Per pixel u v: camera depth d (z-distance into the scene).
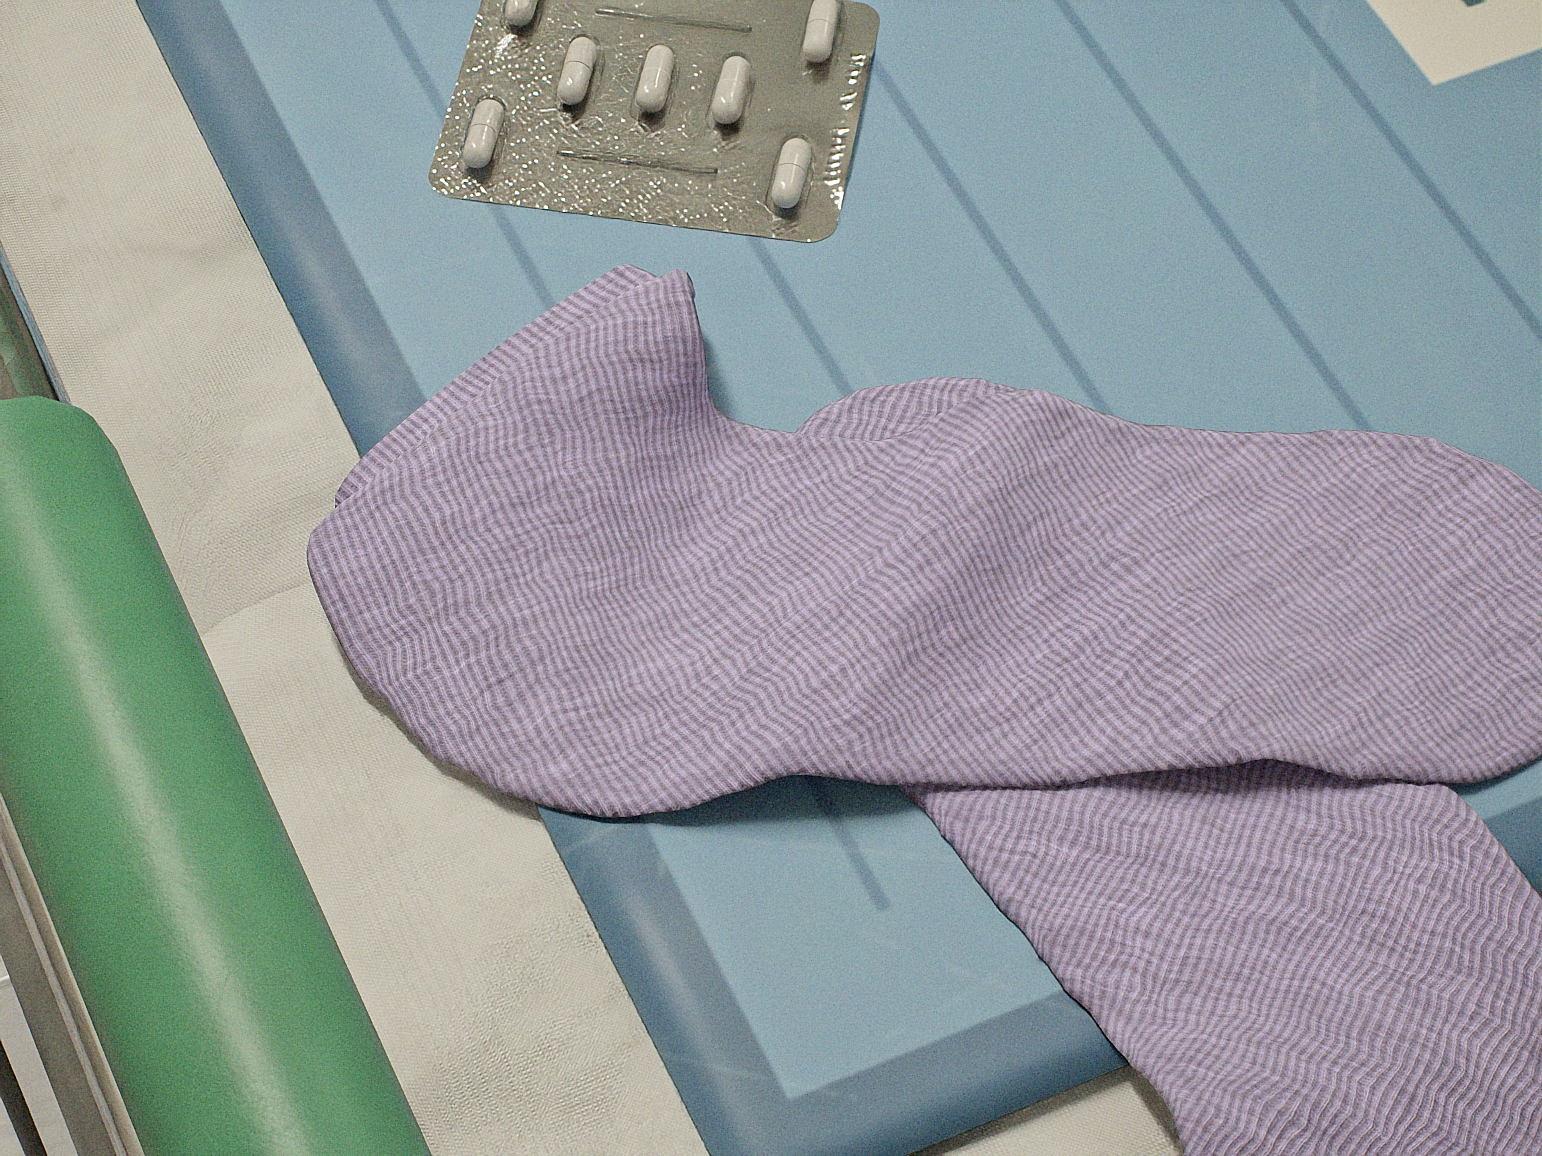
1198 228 0.824
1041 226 0.825
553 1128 0.691
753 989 0.705
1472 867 0.717
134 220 0.829
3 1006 1.460
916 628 0.736
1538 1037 0.694
